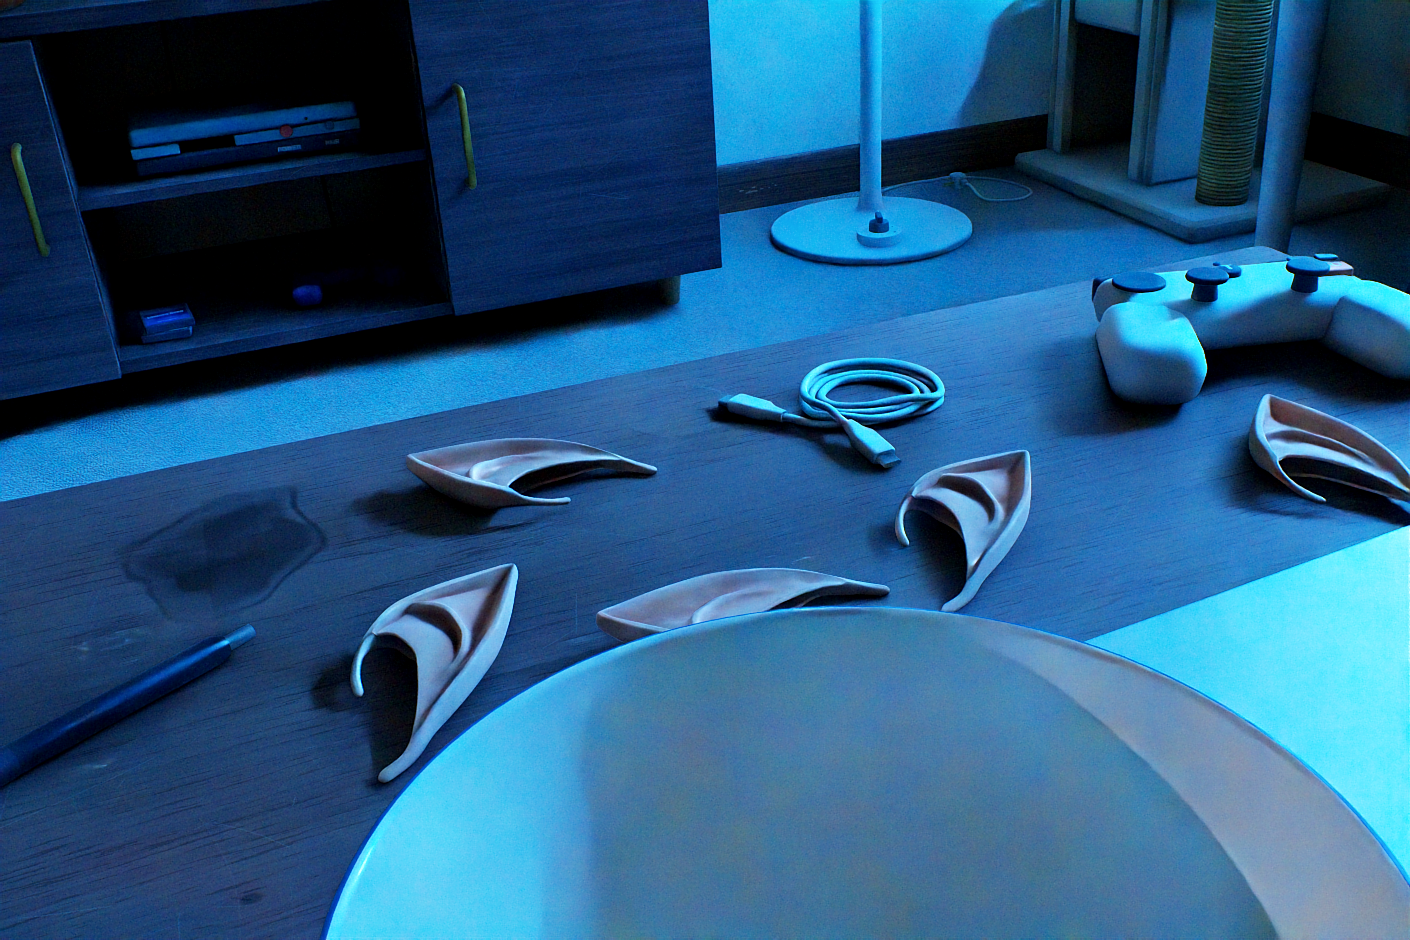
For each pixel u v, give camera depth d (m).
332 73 1.939
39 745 0.413
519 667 0.450
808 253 2.117
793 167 2.379
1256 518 0.507
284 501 0.565
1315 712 0.377
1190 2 2.120
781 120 2.346
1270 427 0.547
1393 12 2.229
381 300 1.842
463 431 0.615
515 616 0.477
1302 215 2.135
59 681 0.458
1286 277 0.638
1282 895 0.262
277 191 2.093
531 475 0.568
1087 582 0.475
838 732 0.322
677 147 1.827
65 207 1.585
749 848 0.319
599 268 1.859
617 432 0.605
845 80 2.357
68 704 0.446
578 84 1.743
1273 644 0.406
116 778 0.410
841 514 0.528
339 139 1.731
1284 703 0.381
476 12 1.660
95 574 0.520
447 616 0.457
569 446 0.568
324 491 0.570
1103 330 0.619
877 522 0.520
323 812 0.391
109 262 1.868
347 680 0.449
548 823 0.299
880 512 0.527
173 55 1.961
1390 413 0.577
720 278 2.072
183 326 1.760
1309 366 0.624
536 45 1.703
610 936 0.301
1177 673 0.396
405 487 0.569
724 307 1.961
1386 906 0.234
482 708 0.431
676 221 1.871
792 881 0.318
